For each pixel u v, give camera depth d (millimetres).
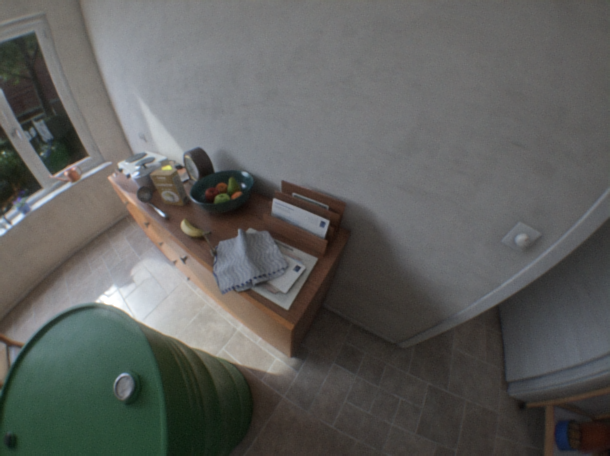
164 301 1226
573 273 556
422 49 253
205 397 390
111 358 272
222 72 534
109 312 342
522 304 912
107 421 187
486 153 301
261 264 543
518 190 290
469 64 220
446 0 164
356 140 475
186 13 410
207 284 793
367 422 749
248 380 915
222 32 424
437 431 654
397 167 457
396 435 681
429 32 223
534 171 245
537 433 427
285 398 855
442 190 418
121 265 1422
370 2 234
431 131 351
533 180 255
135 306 1166
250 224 697
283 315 456
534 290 842
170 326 1099
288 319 449
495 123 255
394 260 665
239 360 994
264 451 652
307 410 810
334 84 403
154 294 1257
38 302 998
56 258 1287
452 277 548
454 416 691
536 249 315
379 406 804
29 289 1035
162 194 746
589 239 479
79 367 239
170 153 1147
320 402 840
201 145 884
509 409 616
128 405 219
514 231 335
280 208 624
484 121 267
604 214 147
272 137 624
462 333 1059
